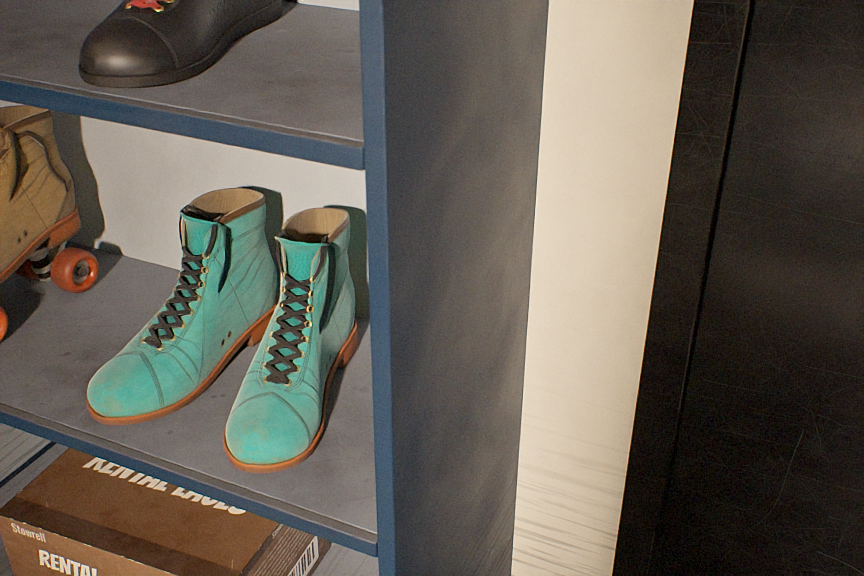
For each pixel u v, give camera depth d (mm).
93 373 1066
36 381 1052
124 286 1234
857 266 886
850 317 912
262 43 871
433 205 745
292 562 1232
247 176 1148
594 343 1060
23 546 1192
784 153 866
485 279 906
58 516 1177
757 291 940
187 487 926
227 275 1046
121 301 1201
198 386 1030
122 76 741
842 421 967
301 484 911
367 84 627
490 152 840
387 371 741
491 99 813
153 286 1235
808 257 902
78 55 833
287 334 989
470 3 725
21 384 1047
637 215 966
